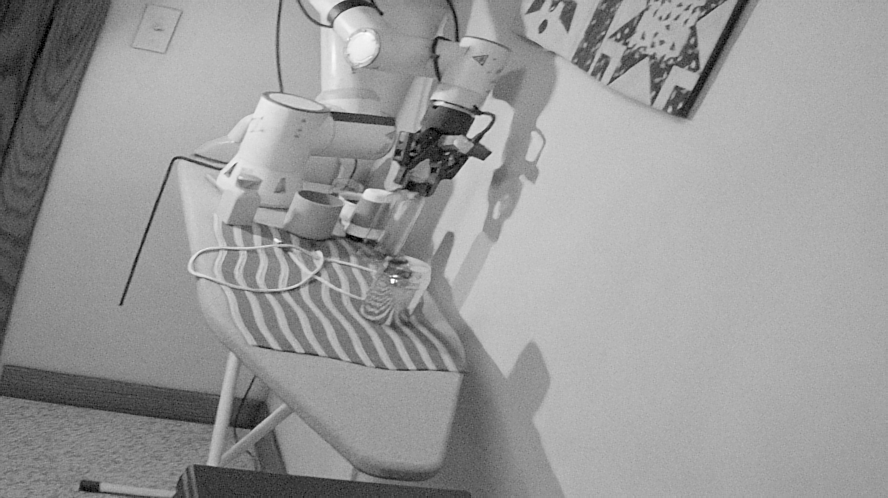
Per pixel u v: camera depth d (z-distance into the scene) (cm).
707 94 126.9
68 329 235.2
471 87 166.9
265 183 184.3
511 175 170.0
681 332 118.6
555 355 141.9
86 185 219.6
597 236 141.1
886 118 98.1
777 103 114.2
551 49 166.0
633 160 138.2
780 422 99.7
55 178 217.0
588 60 153.7
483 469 150.4
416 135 166.8
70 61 203.9
